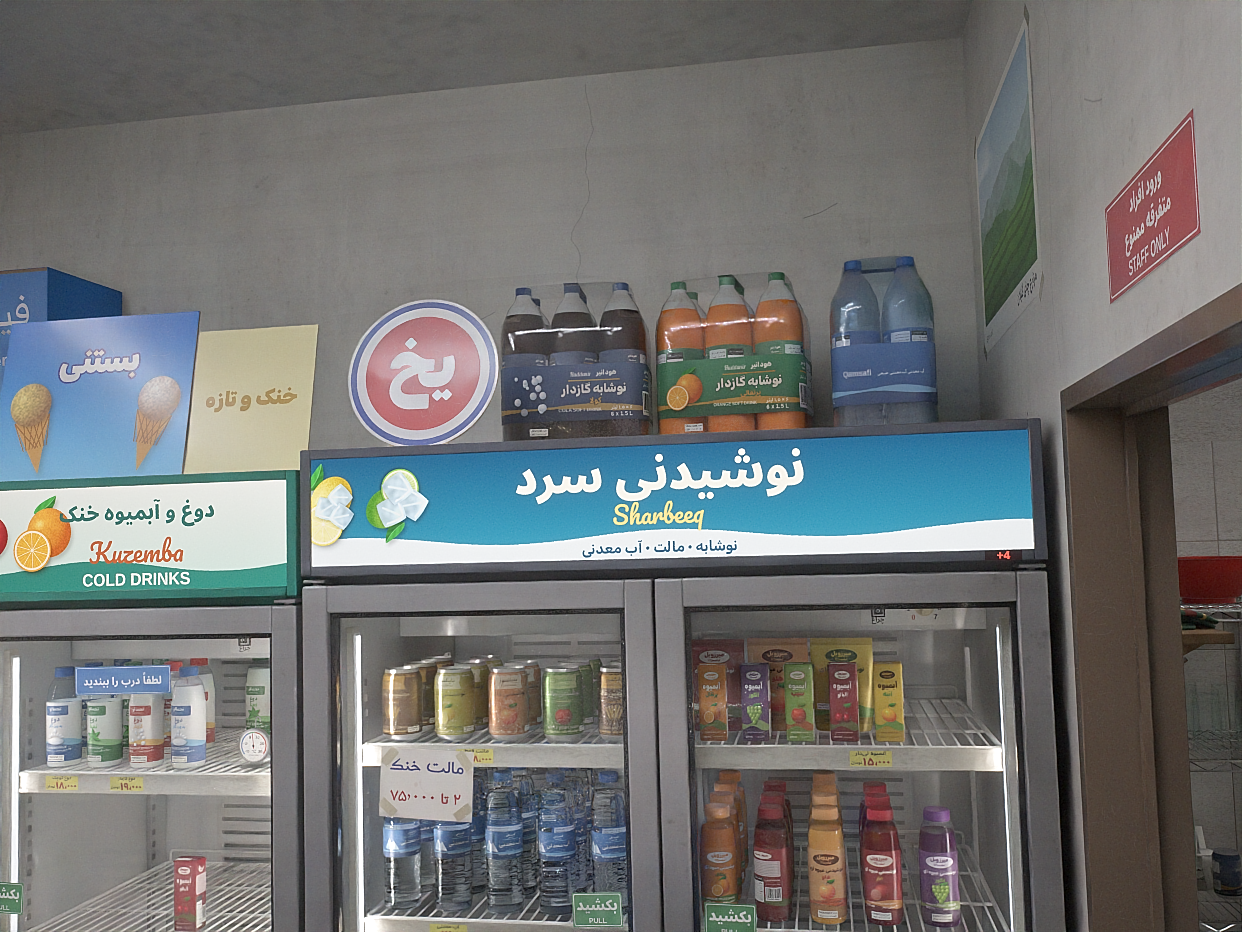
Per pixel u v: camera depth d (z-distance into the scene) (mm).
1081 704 1441
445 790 1671
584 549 1654
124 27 2165
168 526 1775
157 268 2602
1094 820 1429
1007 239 1867
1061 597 1562
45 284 2336
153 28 2172
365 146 2528
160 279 2599
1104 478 1452
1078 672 1449
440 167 2493
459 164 2486
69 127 2661
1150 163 1080
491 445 1684
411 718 1813
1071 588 1471
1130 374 1159
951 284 2282
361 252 2514
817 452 1602
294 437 1829
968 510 1561
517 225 2453
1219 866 2774
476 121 2485
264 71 2381
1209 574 2799
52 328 1968
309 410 1836
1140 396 1331
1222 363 1078
